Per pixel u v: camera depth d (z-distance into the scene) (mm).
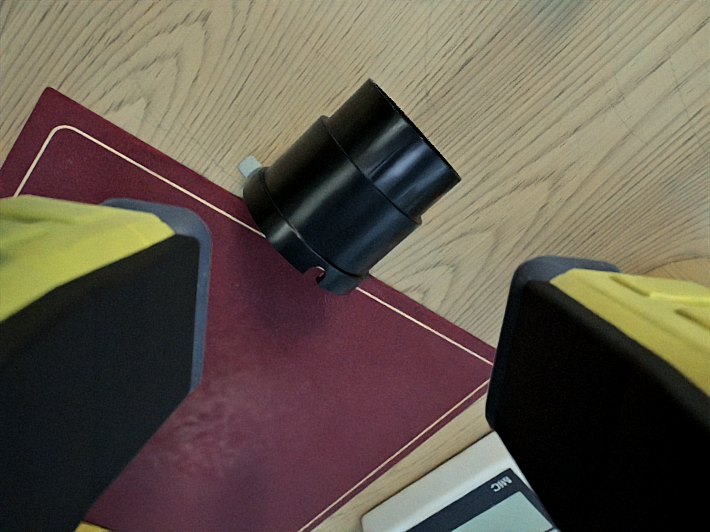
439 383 331
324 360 304
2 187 218
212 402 310
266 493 372
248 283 264
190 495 360
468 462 370
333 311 284
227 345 286
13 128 209
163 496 356
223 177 234
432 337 306
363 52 212
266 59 208
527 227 276
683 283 59
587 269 62
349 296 279
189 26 197
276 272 263
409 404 339
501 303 305
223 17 197
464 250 278
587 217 278
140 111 212
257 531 399
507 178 256
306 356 300
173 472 342
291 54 208
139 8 191
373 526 397
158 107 212
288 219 192
